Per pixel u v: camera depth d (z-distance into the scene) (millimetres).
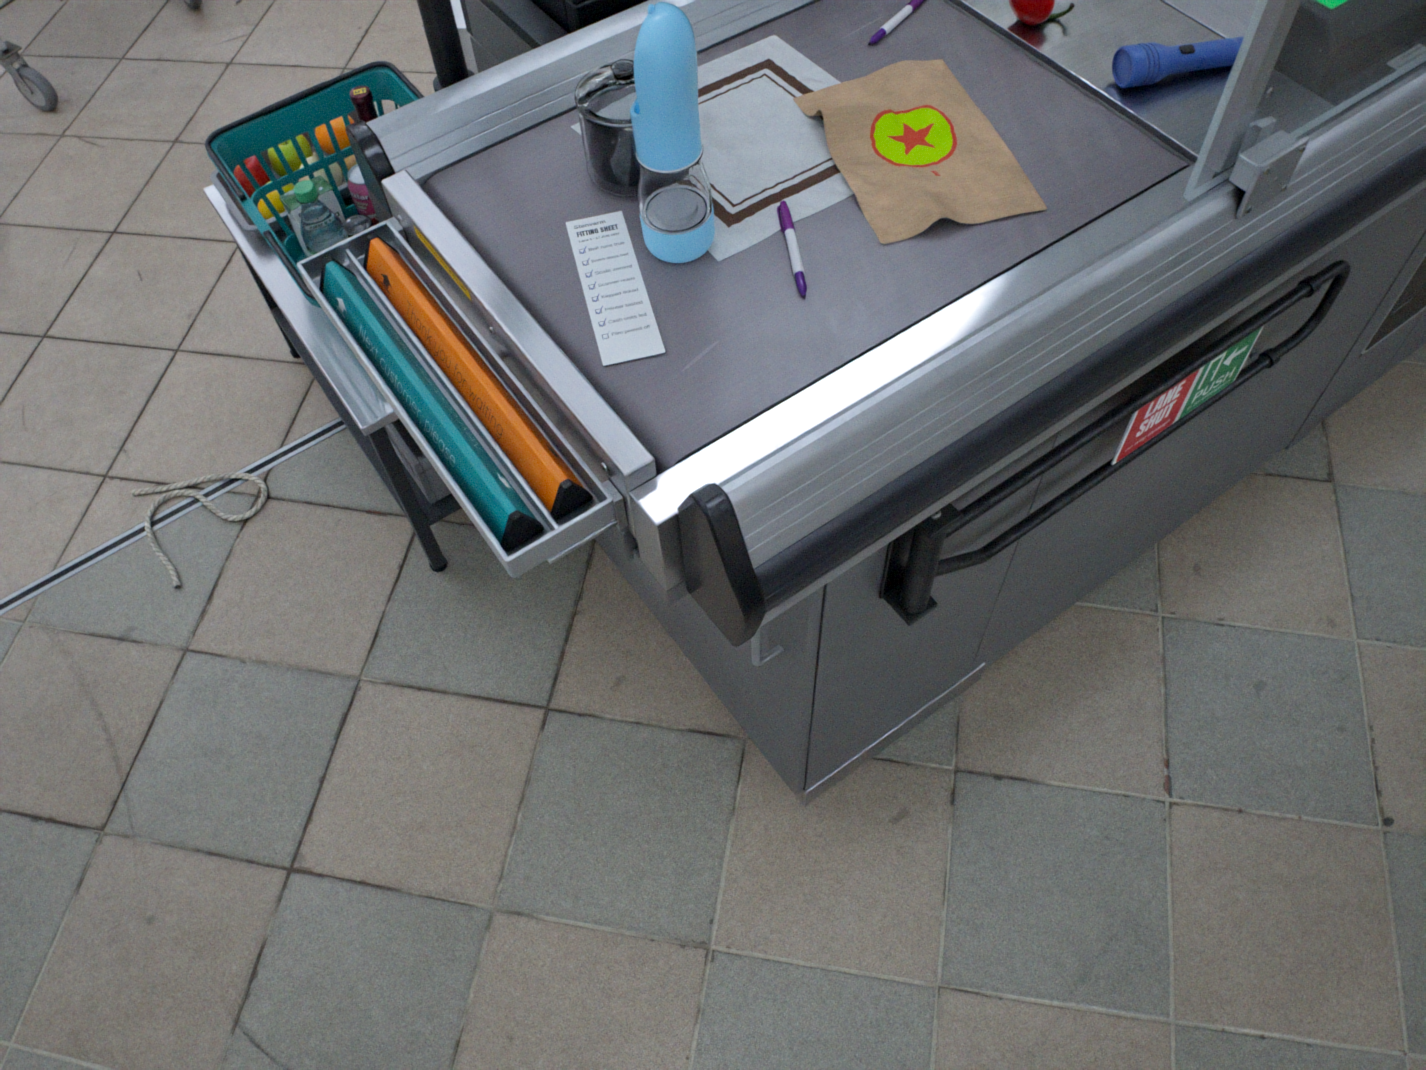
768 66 1226
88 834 1712
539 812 1708
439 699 1820
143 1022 1554
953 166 1120
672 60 869
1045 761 1720
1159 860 1627
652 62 865
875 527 937
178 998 1572
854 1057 1499
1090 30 1248
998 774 1714
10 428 2181
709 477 922
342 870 1669
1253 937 1560
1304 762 1698
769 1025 1527
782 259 1058
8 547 2021
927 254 1054
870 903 1613
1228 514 1954
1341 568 1885
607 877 1649
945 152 1131
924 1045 1504
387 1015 1552
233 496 2063
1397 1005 1497
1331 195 1093
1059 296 945
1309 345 1608
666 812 1701
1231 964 1541
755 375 980
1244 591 1868
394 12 2930
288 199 1658
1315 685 1768
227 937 1619
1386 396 2086
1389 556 1893
